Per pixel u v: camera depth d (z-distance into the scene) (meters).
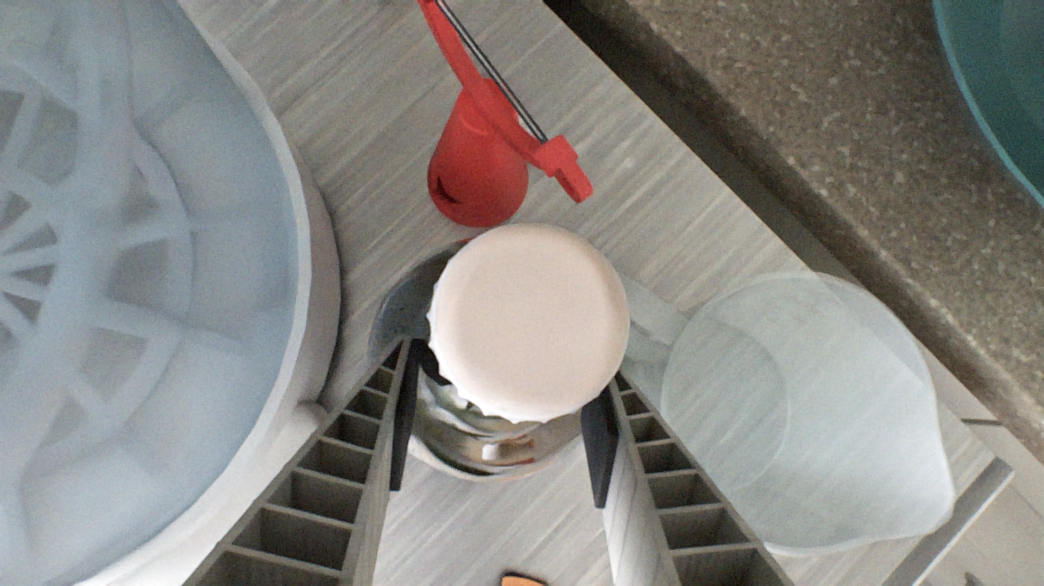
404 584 0.348
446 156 0.314
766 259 0.376
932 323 0.393
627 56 0.521
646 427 0.154
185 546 0.282
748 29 0.389
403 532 0.350
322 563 0.114
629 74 0.538
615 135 0.378
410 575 0.348
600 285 0.112
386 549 0.349
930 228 0.384
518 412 0.110
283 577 0.104
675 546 0.127
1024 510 0.572
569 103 0.378
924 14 0.397
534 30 0.381
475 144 0.285
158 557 0.274
